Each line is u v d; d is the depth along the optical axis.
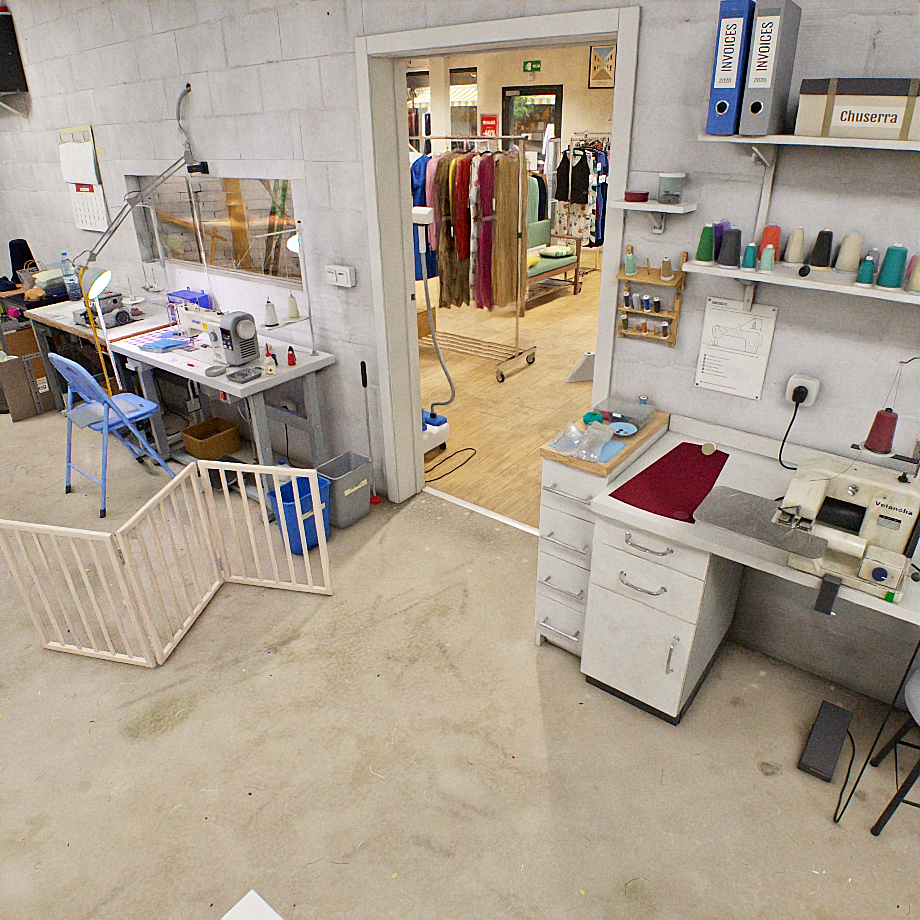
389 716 2.193
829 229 1.713
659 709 2.079
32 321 4.267
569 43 2.119
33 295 4.235
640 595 1.950
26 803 1.887
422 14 2.263
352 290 3.024
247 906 0.815
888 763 1.968
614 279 2.205
